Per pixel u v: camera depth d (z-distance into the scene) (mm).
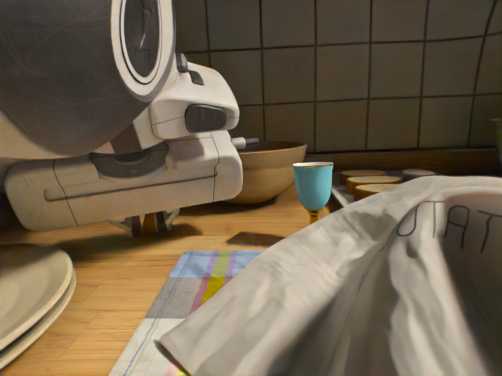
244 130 591
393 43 543
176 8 547
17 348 144
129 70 93
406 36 538
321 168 256
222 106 210
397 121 573
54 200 240
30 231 359
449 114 565
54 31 68
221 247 289
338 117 577
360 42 545
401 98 568
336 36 544
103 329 180
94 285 231
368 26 537
